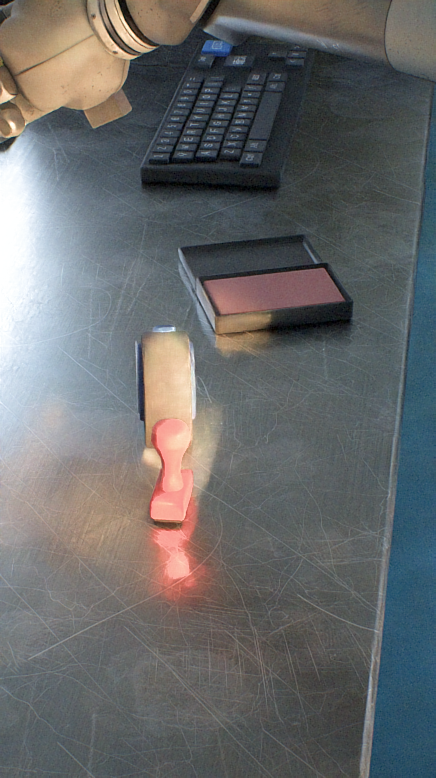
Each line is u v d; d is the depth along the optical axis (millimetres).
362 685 933
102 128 1669
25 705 923
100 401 1206
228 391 1216
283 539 1055
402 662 2278
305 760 881
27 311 1330
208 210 1493
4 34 1216
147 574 1025
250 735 899
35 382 1231
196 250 1409
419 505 2605
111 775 874
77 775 874
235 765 879
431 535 2535
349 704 919
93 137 1649
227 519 1075
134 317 1318
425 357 3012
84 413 1192
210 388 1220
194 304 1336
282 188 1533
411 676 2253
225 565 1032
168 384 1125
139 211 1493
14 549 1050
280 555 1040
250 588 1011
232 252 1409
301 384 1223
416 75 1012
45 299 1347
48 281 1375
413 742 2141
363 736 897
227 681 937
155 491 1074
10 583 1019
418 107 1706
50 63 1204
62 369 1248
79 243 1438
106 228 1463
